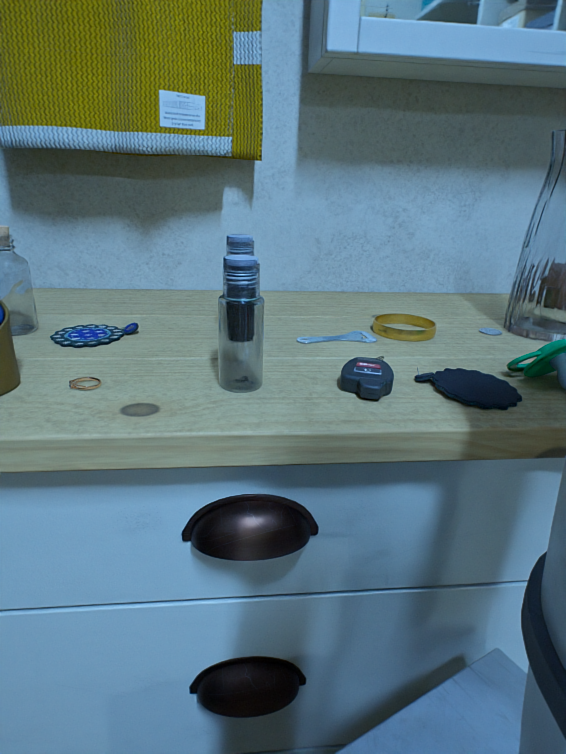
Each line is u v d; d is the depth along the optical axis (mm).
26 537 363
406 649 451
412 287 738
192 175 649
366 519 389
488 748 331
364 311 622
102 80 524
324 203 679
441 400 382
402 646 449
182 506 367
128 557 379
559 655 68
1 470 317
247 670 428
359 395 385
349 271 719
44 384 384
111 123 538
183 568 389
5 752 448
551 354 406
